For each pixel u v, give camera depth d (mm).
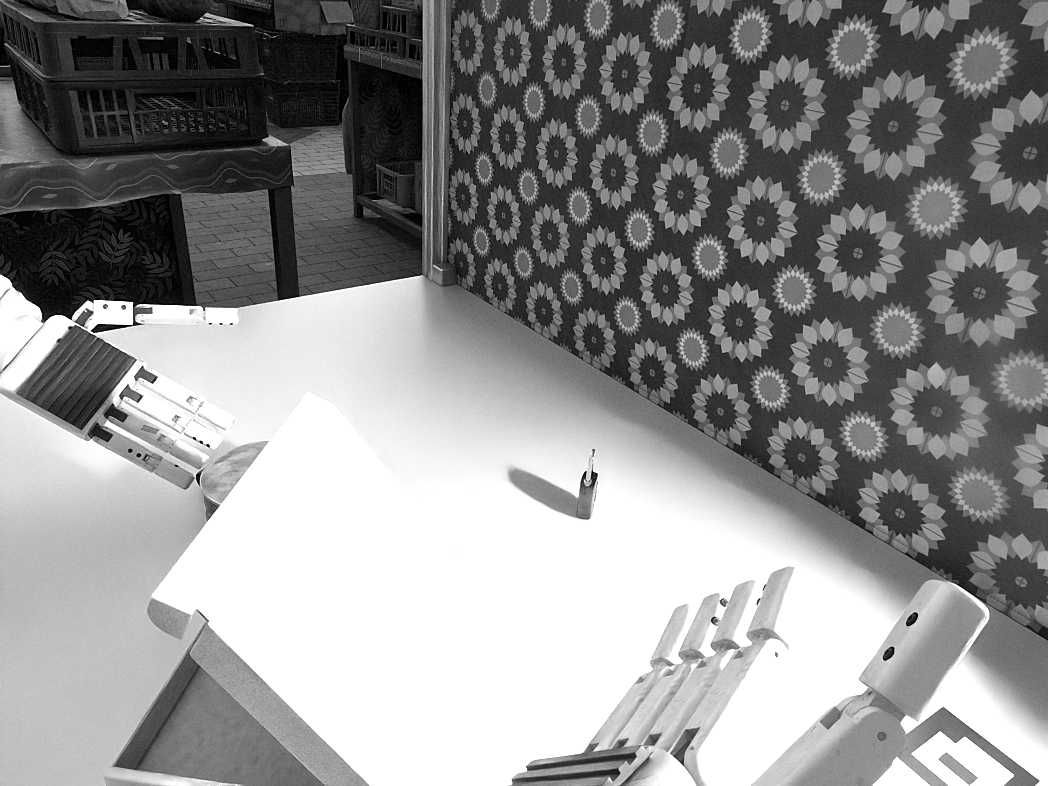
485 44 1024
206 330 1021
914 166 614
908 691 164
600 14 846
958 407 631
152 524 672
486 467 781
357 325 1065
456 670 553
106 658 543
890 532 708
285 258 1754
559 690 543
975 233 589
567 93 918
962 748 522
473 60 1054
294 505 476
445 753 494
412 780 476
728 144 751
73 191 1441
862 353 689
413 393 906
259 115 1610
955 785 497
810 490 769
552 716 524
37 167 1395
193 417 829
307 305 1115
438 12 1056
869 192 649
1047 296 560
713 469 804
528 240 1049
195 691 522
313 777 472
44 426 796
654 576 654
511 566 653
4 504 683
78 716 501
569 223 971
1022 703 559
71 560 627
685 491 766
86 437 643
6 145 1487
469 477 764
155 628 570
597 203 921
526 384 944
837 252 685
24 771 466
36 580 605
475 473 770
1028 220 558
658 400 916
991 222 578
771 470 803
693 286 830
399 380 932
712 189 780
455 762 489
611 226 911
